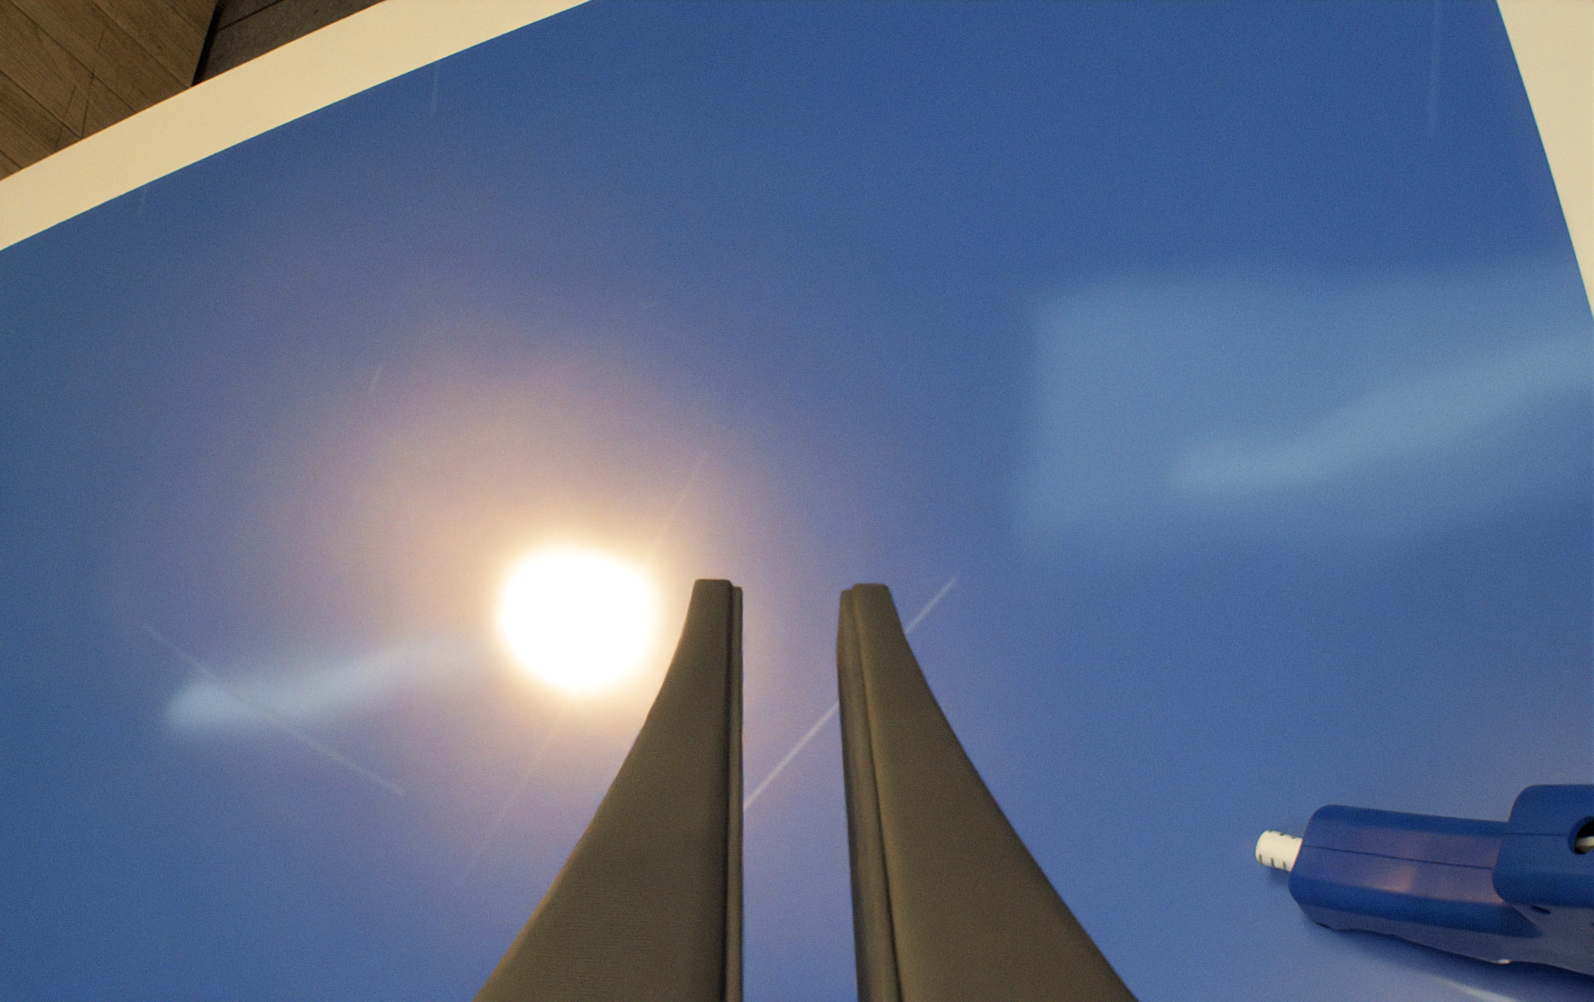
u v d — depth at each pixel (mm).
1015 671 515
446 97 793
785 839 524
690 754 145
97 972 636
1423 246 515
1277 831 453
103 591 743
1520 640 444
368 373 723
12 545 797
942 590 540
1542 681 436
